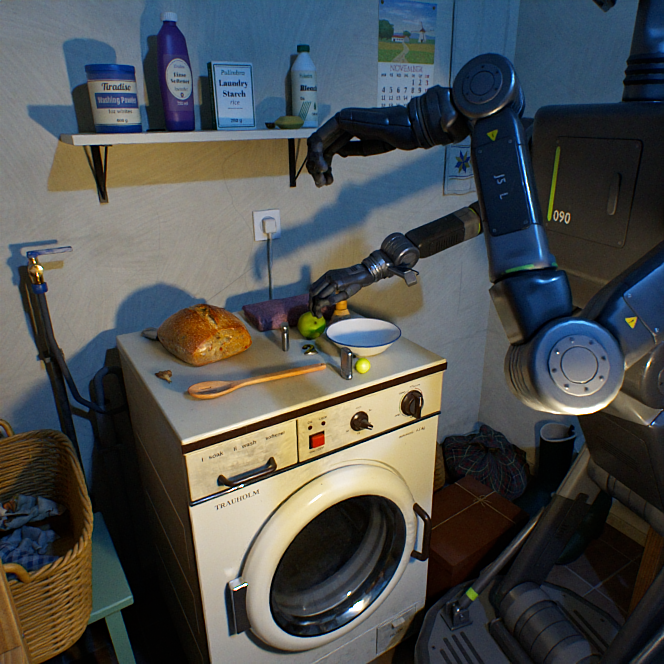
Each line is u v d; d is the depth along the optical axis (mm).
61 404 1361
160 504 1254
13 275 1254
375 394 1113
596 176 745
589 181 758
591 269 778
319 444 1058
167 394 1048
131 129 1156
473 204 1251
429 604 1601
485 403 2330
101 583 1159
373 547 1330
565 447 1789
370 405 1114
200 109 1362
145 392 1109
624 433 926
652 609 961
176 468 993
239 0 1332
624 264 723
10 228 1222
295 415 1007
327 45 1489
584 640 1085
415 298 1961
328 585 1309
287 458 1039
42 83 1171
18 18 1115
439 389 1215
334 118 638
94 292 1361
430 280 1973
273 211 1544
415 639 1495
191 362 1147
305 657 1263
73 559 933
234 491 1002
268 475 1026
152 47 1262
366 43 1549
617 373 513
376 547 1319
